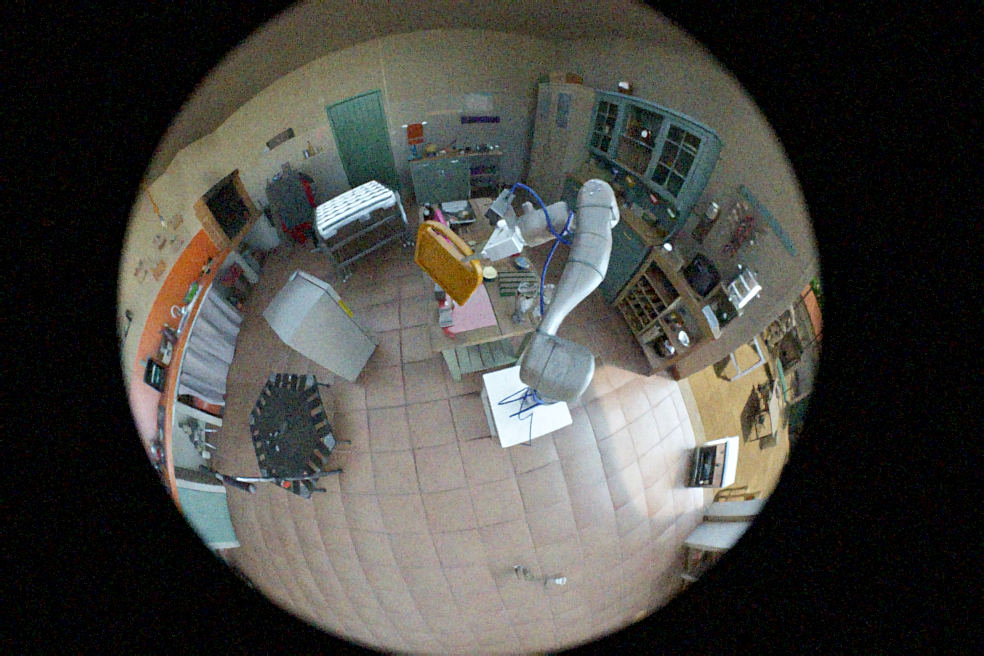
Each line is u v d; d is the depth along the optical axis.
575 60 1.134
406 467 1.200
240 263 1.975
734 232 0.594
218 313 1.434
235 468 0.801
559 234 0.371
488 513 0.998
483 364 1.432
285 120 1.344
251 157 1.457
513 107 2.193
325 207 1.972
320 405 1.199
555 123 1.763
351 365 1.473
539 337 0.281
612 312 1.909
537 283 1.007
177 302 0.837
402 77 1.532
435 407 1.471
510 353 1.470
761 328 0.434
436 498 1.070
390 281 2.207
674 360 1.155
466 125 2.393
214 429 0.960
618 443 1.194
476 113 2.240
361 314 1.967
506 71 1.649
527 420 0.830
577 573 0.536
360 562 0.627
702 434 0.986
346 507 0.943
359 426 1.358
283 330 0.895
